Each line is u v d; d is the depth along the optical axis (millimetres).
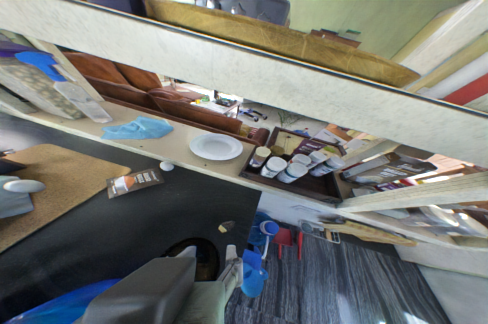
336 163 387
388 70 123
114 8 157
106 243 255
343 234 1158
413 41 2230
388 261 1058
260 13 138
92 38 141
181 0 2665
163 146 440
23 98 431
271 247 953
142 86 1559
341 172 526
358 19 2276
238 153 458
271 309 715
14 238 231
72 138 438
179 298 54
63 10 125
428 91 229
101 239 258
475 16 167
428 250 984
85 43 149
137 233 277
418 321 809
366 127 144
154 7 139
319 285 841
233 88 147
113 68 1264
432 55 203
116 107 568
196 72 143
